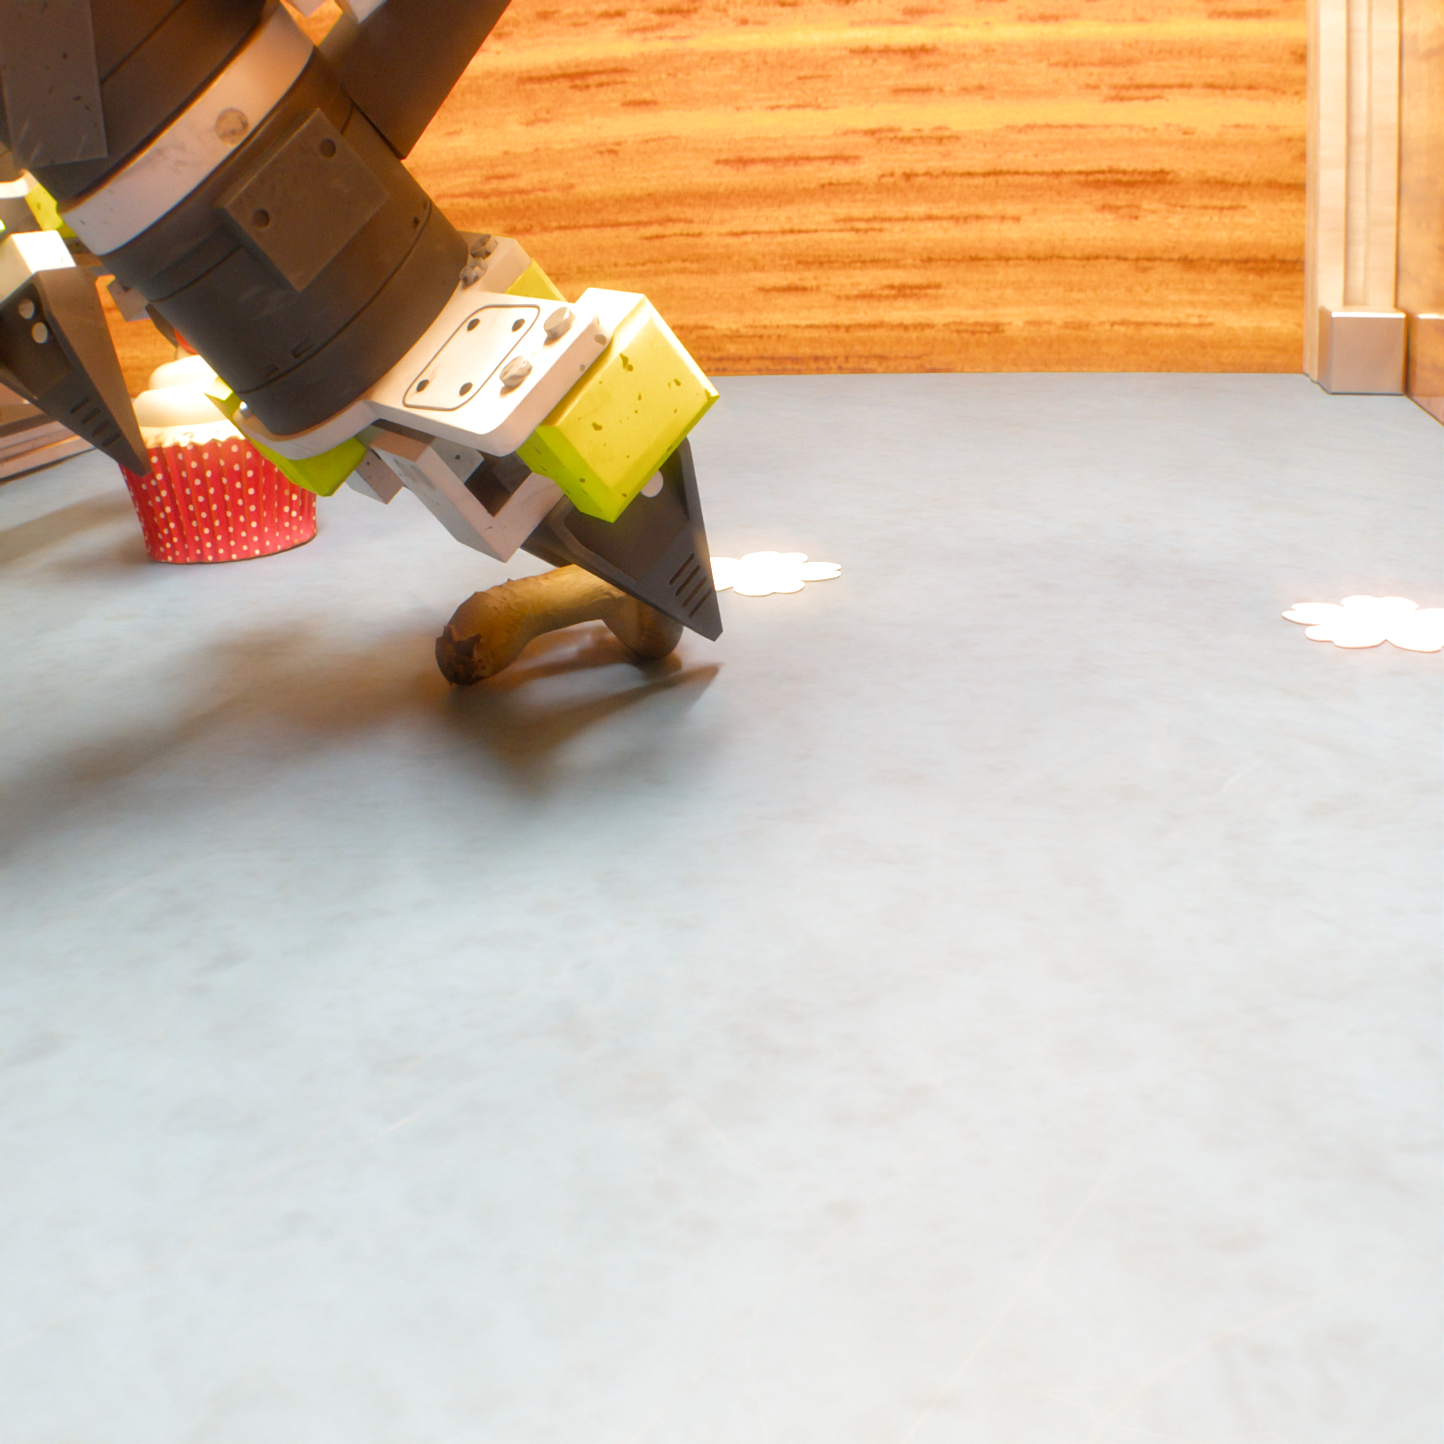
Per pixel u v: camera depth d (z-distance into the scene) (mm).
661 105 843
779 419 720
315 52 299
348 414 312
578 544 320
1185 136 792
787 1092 201
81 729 351
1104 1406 145
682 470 330
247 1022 223
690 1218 177
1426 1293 156
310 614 435
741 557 472
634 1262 170
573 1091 203
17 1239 175
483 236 320
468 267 314
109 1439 145
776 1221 176
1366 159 747
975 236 829
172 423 490
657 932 245
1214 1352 151
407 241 308
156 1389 152
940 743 317
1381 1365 146
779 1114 196
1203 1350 151
